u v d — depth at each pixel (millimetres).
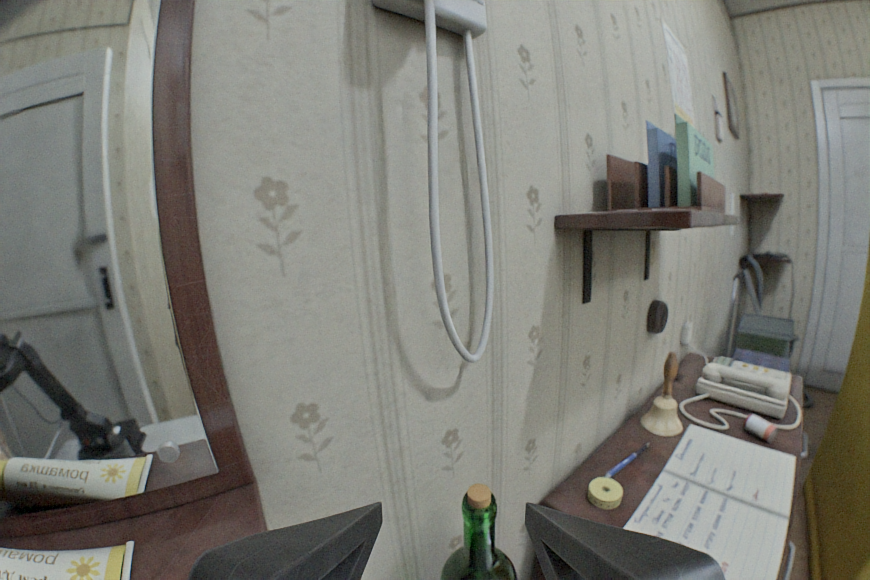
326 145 208
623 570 50
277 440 210
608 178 391
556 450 440
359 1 204
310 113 199
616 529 73
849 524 435
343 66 206
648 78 517
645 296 572
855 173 1155
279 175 194
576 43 366
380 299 247
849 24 863
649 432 537
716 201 359
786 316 1667
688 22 733
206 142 166
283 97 187
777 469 356
